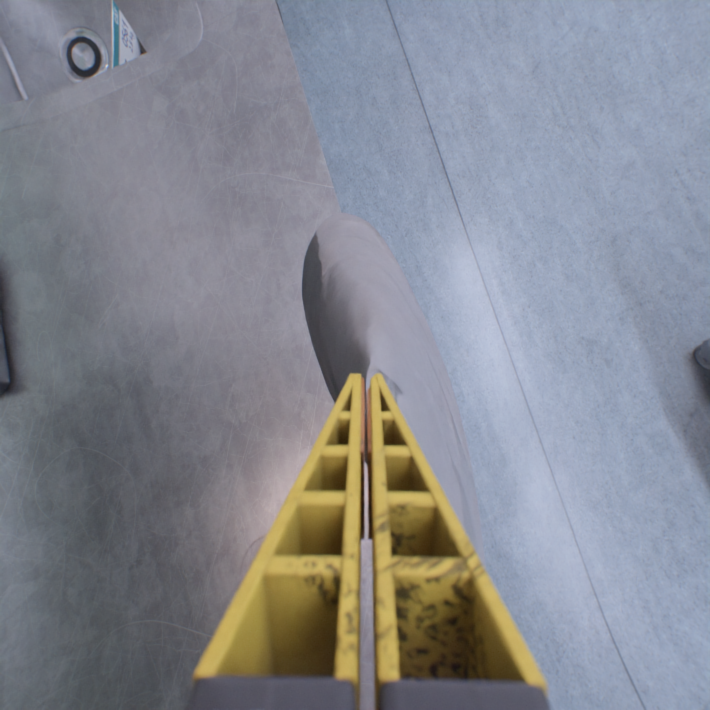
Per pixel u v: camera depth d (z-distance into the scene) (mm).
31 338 494
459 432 217
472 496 194
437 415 169
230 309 483
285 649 73
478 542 178
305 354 471
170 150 508
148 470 469
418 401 146
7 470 479
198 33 521
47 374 488
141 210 503
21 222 510
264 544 72
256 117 506
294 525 80
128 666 448
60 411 483
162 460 469
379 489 83
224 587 450
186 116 512
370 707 428
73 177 513
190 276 490
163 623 450
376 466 90
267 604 69
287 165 497
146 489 467
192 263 491
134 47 681
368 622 437
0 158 520
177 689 442
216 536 456
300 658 73
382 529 74
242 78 512
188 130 510
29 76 751
